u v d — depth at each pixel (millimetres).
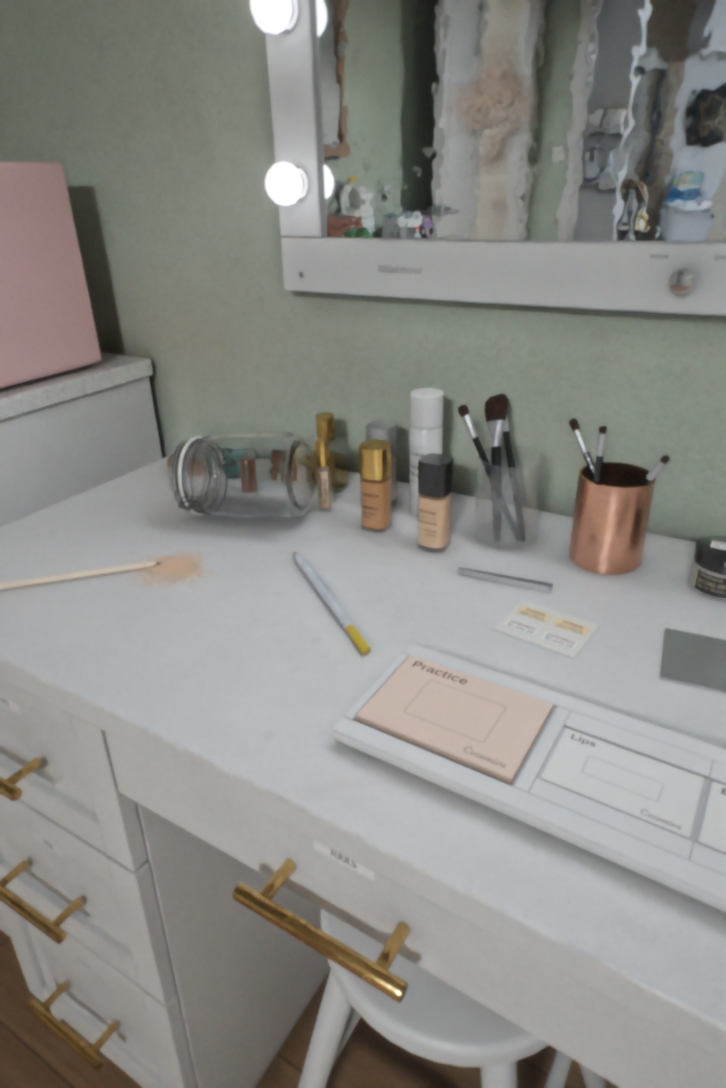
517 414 846
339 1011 786
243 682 588
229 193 939
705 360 717
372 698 539
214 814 570
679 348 726
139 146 987
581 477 710
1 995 1153
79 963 921
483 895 411
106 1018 948
